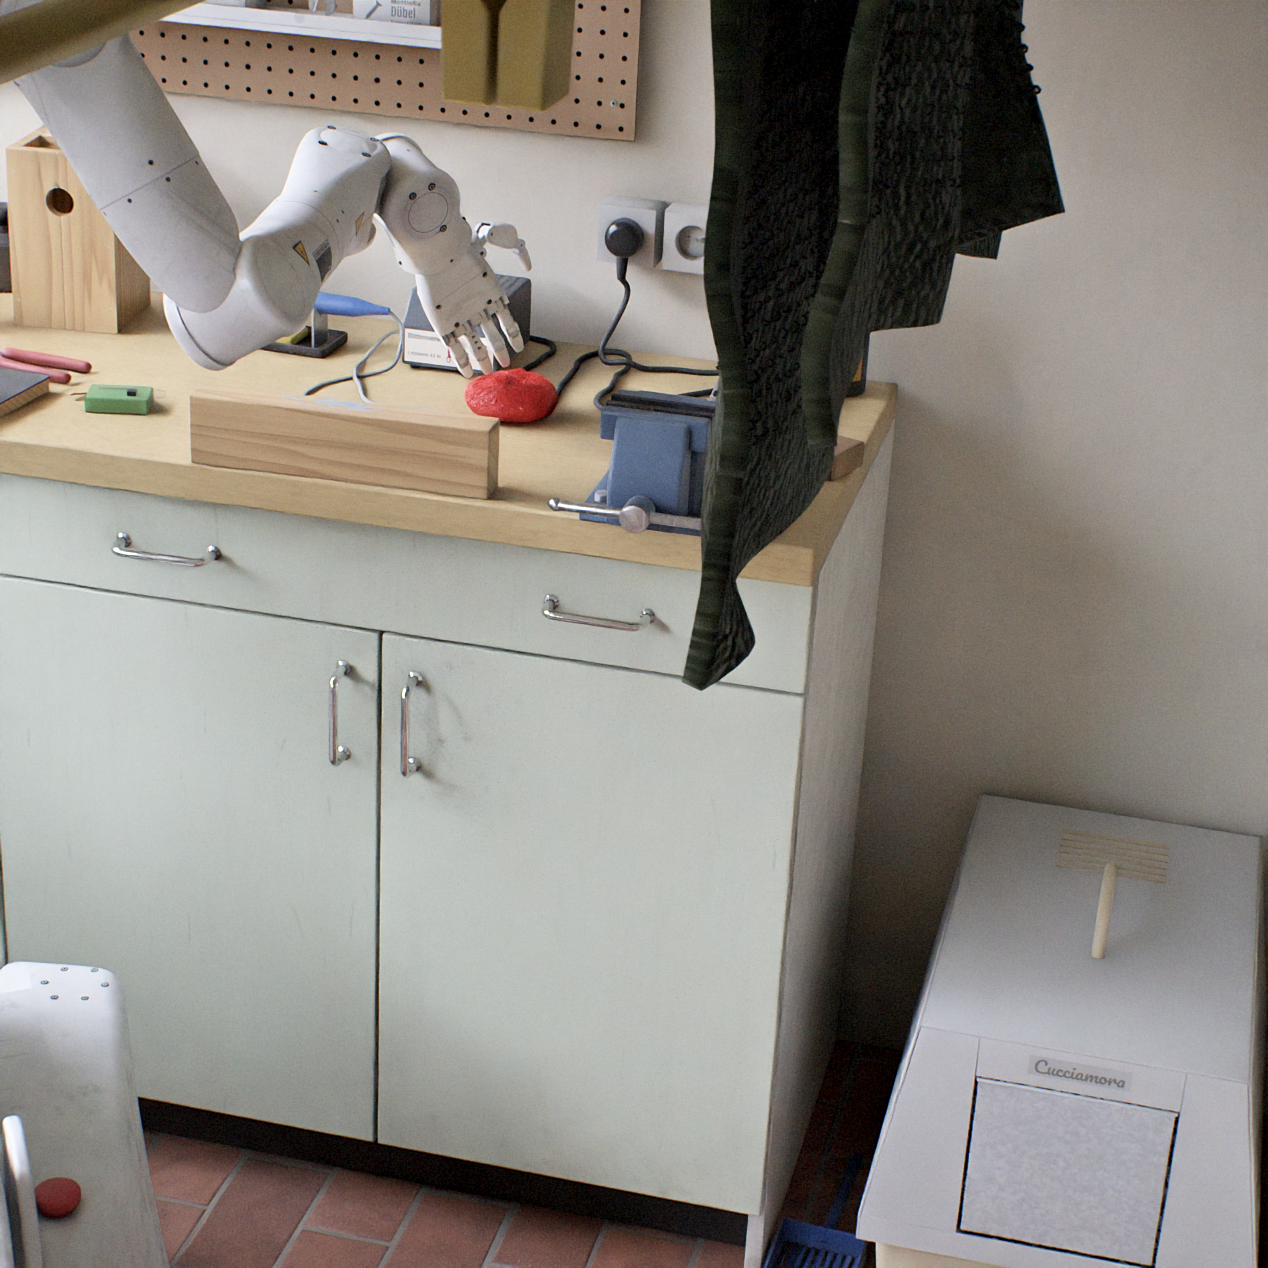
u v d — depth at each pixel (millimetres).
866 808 3012
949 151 468
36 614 2587
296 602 2508
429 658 2496
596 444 2560
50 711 2629
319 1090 2735
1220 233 2651
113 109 1985
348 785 2576
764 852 2489
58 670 2607
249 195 2900
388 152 2338
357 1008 2681
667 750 2471
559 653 2459
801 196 465
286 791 2597
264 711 2566
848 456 2503
